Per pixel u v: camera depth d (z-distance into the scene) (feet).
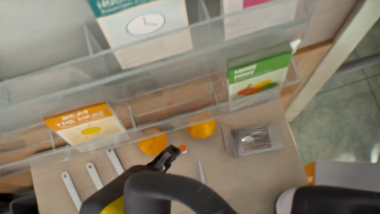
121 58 2.082
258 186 3.599
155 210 2.347
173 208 3.658
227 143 3.744
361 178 3.851
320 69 3.779
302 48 3.216
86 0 1.671
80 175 3.861
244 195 3.597
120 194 2.597
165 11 1.827
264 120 3.749
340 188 2.134
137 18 1.826
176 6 1.813
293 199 2.170
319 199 2.049
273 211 3.520
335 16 2.779
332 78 6.311
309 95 4.761
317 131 6.132
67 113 2.401
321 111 6.203
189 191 2.275
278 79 2.616
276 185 3.577
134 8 1.759
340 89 6.246
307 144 6.104
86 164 3.862
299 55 3.237
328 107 6.202
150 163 3.083
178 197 2.251
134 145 3.865
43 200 3.846
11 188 5.667
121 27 1.857
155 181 2.359
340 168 3.910
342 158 5.964
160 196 2.290
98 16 1.751
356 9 2.655
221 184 3.653
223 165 3.696
